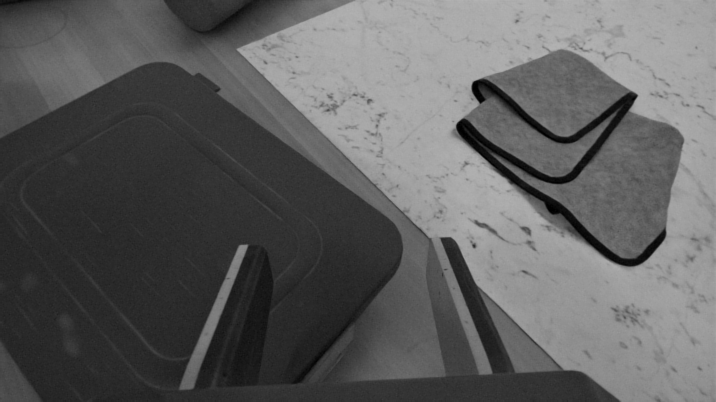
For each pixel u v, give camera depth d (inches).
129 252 7.05
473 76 14.90
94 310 6.40
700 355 9.53
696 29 17.61
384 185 11.82
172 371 5.97
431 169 12.27
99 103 9.03
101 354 6.09
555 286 10.31
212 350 3.57
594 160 12.39
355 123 13.18
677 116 14.30
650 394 8.97
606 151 12.64
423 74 14.79
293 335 6.41
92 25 15.35
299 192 7.98
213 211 7.62
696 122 14.18
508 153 12.47
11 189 7.58
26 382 8.42
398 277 10.24
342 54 15.18
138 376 5.95
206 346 3.62
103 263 6.91
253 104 13.45
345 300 6.79
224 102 9.28
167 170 8.10
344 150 12.49
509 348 9.40
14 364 8.60
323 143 12.65
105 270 6.84
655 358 9.43
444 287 4.51
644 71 15.68
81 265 6.87
